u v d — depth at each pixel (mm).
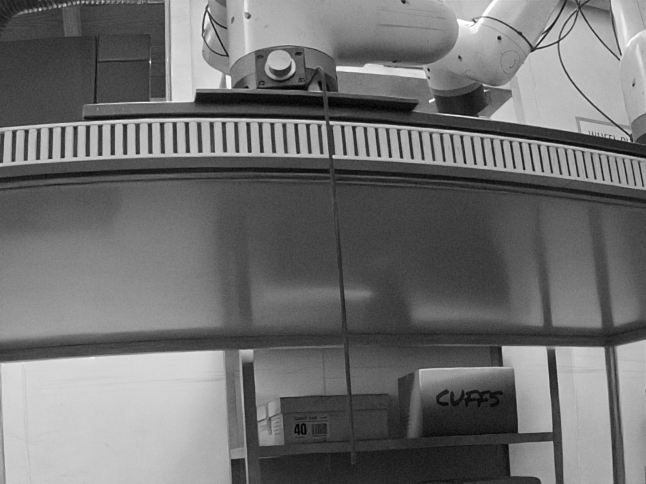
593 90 2767
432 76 1230
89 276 1249
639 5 1088
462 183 803
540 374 2723
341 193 919
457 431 2283
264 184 874
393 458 2623
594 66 2770
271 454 2121
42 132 679
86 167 706
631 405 2803
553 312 1800
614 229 1066
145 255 1153
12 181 714
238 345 2016
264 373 2537
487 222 1051
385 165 755
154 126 700
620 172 799
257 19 808
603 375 2776
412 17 835
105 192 855
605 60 2781
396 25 839
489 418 2290
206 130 709
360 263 1287
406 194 927
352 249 1193
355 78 2190
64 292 1345
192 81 2489
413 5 829
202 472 2507
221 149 712
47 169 698
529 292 1557
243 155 715
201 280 1350
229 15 846
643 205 853
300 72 762
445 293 1561
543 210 987
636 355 2806
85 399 2434
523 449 2714
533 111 2713
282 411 2128
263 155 719
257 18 808
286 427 2137
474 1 2664
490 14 1060
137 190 860
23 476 2402
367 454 2606
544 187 822
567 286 1493
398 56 882
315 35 815
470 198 942
